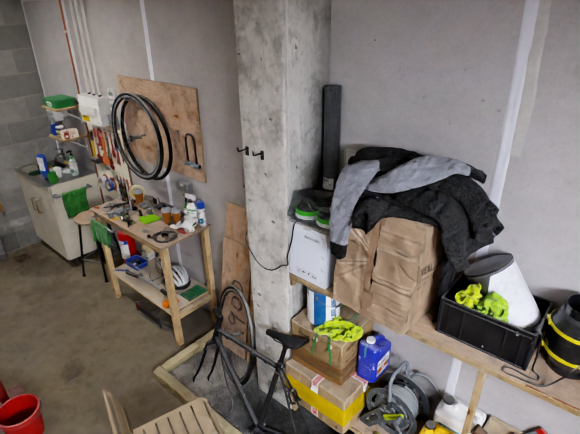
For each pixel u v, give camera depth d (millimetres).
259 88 1953
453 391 2284
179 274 3494
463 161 1810
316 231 2059
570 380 1630
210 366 3128
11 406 2633
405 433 2273
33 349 3313
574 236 1628
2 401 2764
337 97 2028
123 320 3620
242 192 2850
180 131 3035
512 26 1515
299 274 2254
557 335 1589
